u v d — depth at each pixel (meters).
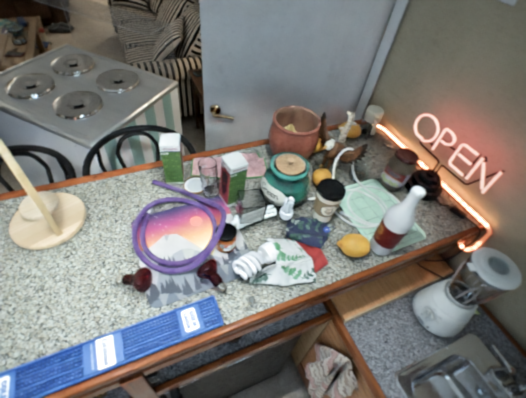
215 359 1.046
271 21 1.386
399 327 1.155
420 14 1.204
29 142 1.770
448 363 1.153
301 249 1.001
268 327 1.129
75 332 0.803
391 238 0.952
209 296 0.885
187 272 0.935
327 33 1.402
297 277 0.937
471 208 1.199
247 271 0.894
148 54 3.029
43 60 1.973
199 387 1.185
